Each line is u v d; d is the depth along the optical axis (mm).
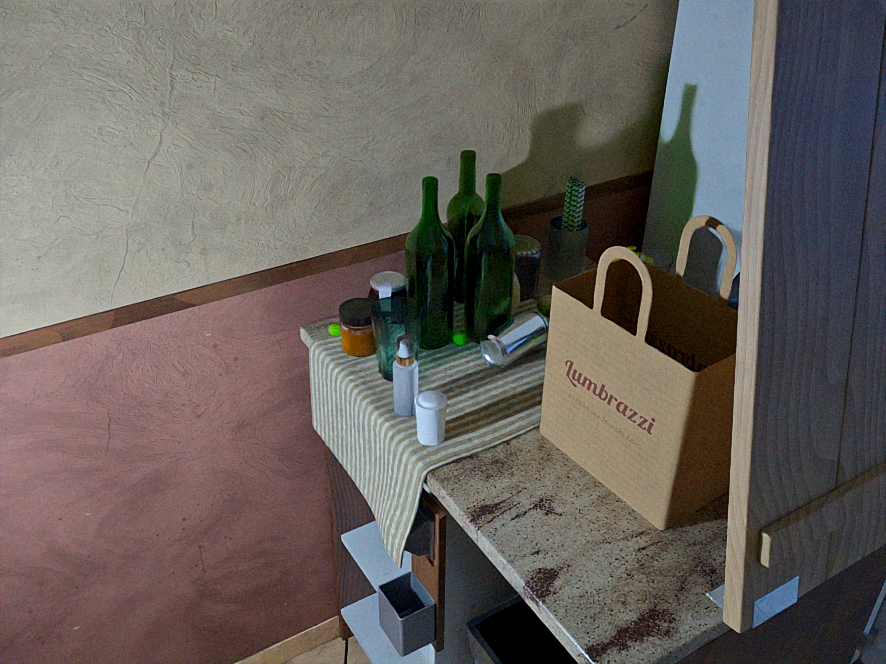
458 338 1564
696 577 1133
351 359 1534
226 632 1925
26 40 1171
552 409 1327
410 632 1453
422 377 1492
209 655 1931
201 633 1885
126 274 1405
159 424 1573
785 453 977
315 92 1431
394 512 1372
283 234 1525
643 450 1179
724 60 1633
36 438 1456
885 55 858
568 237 1730
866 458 1074
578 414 1276
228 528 1782
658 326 1314
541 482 1281
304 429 1764
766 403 930
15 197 1259
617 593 1110
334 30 1397
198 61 1306
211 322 1530
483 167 1693
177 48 1281
